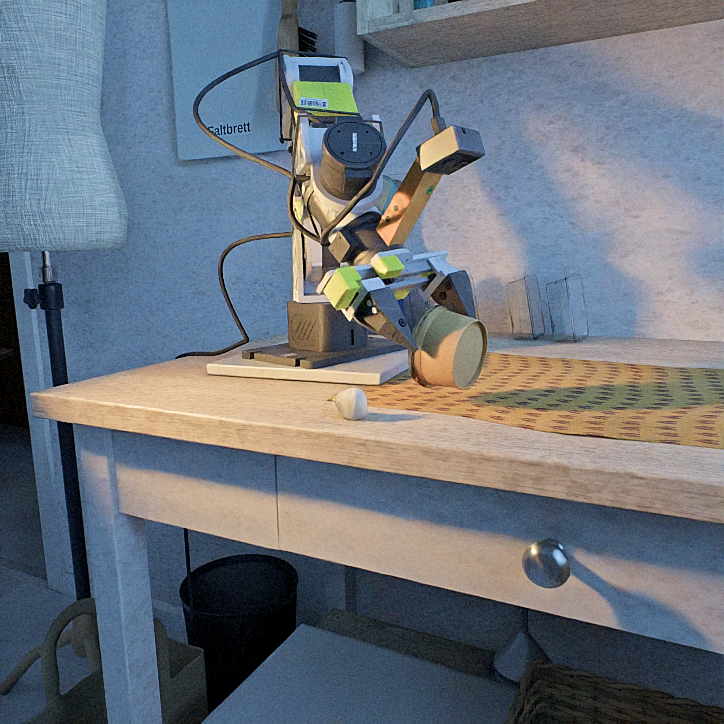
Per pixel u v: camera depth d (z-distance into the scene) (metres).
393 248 0.590
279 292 1.267
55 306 1.192
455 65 1.034
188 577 0.954
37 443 1.682
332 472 0.555
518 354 0.839
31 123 1.045
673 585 0.440
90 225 1.078
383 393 0.629
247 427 0.544
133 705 0.735
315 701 0.940
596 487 0.417
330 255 0.729
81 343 1.559
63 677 1.399
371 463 0.493
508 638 1.165
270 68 1.172
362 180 0.546
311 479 0.567
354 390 0.535
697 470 0.403
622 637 1.068
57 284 1.192
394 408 0.572
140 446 0.663
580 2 0.789
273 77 1.173
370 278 0.596
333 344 0.748
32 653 1.323
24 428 3.407
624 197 0.953
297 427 0.521
